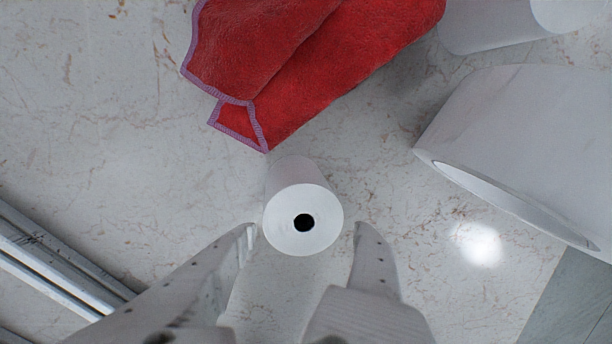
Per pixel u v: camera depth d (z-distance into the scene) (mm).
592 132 79
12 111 137
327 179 173
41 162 148
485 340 253
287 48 123
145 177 158
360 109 160
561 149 82
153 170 157
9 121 139
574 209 80
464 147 103
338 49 128
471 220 200
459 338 247
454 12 134
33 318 182
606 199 77
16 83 133
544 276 232
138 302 57
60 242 163
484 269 220
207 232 176
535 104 89
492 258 216
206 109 149
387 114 163
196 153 157
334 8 117
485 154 96
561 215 82
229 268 80
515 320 248
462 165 103
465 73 160
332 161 169
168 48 136
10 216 149
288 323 213
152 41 134
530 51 160
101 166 152
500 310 240
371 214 187
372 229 93
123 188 158
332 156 168
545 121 86
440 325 237
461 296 227
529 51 160
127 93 141
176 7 131
